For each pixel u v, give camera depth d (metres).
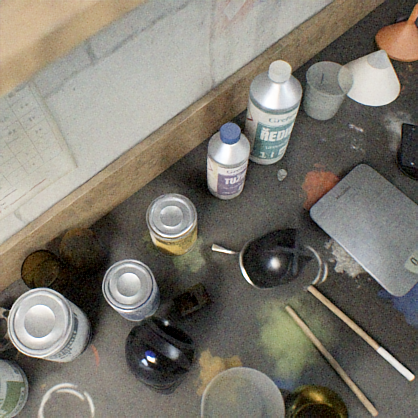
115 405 0.642
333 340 0.601
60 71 0.524
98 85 0.584
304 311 0.636
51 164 0.645
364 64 0.764
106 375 0.670
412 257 0.608
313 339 0.603
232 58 0.737
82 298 0.748
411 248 0.615
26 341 0.606
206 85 0.751
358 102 0.792
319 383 0.577
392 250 0.623
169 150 0.786
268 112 0.640
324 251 0.673
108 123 0.661
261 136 0.704
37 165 0.627
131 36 0.551
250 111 0.684
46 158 0.628
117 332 0.702
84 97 0.585
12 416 0.669
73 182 0.723
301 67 0.871
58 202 0.722
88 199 0.738
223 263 0.712
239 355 0.631
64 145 0.629
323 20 0.783
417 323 0.574
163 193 0.810
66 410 0.657
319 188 0.729
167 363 0.526
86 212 0.768
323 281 0.650
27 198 0.671
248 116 0.704
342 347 0.592
